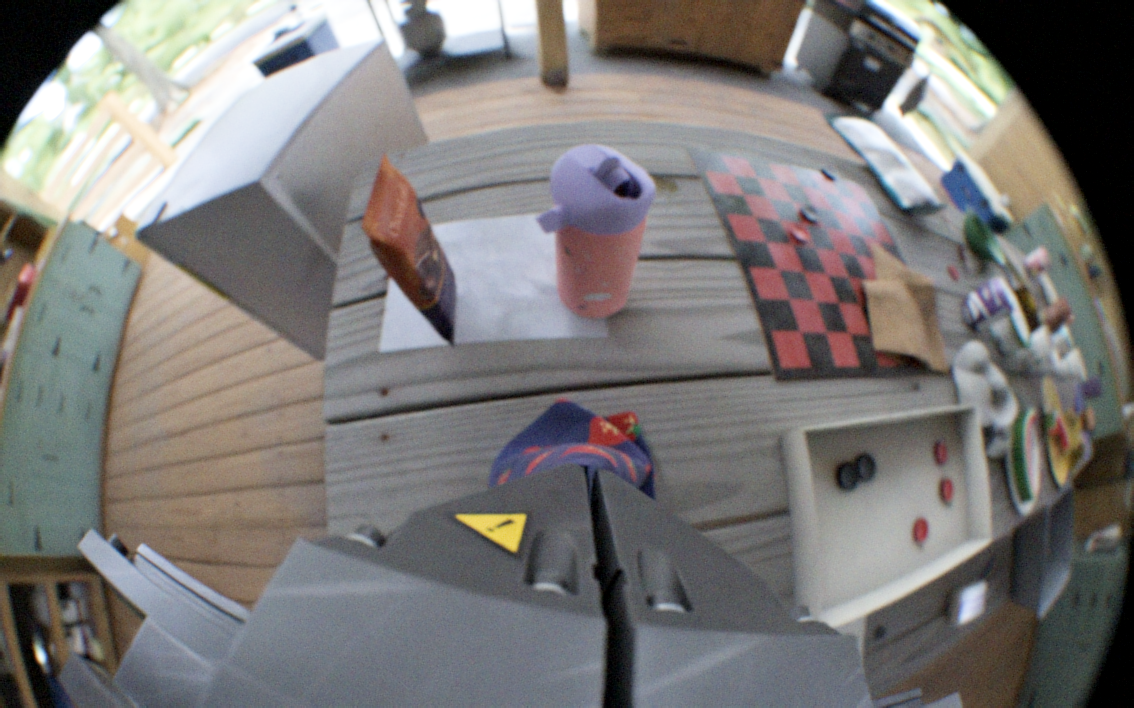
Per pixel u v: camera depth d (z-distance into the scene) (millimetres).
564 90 1365
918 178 301
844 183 374
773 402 346
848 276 353
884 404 331
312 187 449
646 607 51
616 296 333
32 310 618
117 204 1769
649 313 370
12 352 517
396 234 216
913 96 786
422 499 364
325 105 380
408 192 224
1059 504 367
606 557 71
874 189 372
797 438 305
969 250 342
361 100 450
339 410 385
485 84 1423
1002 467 287
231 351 1295
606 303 341
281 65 1017
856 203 367
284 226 456
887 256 347
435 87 1459
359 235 419
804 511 301
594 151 212
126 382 1396
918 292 317
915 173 301
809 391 344
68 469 1015
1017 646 677
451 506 69
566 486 90
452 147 432
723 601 54
